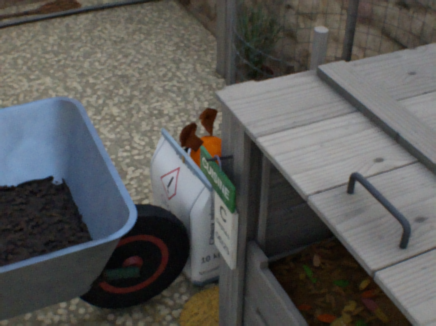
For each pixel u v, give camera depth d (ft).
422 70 3.794
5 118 5.474
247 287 4.390
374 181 2.891
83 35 11.121
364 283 4.253
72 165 5.566
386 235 2.593
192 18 11.734
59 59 10.348
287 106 3.434
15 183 5.657
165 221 5.545
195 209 5.668
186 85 9.624
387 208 2.551
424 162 2.988
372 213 2.707
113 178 4.666
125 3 12.169
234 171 3.863
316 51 4.294
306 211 4.488
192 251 5.966
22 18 11.484
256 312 4.364
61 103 5.610
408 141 3.067
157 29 11.322
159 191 6.324
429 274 2.410
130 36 11.080
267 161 3.810
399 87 3.617
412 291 2.339
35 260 3.964
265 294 4.091
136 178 7.717
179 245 5.772
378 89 3.479
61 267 4.223
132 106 9.112
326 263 4.458
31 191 5.621
